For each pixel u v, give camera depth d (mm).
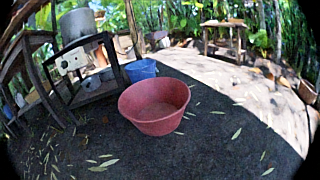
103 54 1833
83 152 326
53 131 427
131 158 318
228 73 800
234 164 192
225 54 1349
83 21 382
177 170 251
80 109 678
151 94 594
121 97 446
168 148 343
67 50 328
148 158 314
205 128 387
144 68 628
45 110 730
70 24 333
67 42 383
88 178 206
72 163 251
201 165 245
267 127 230
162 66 1248
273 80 486
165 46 2786
